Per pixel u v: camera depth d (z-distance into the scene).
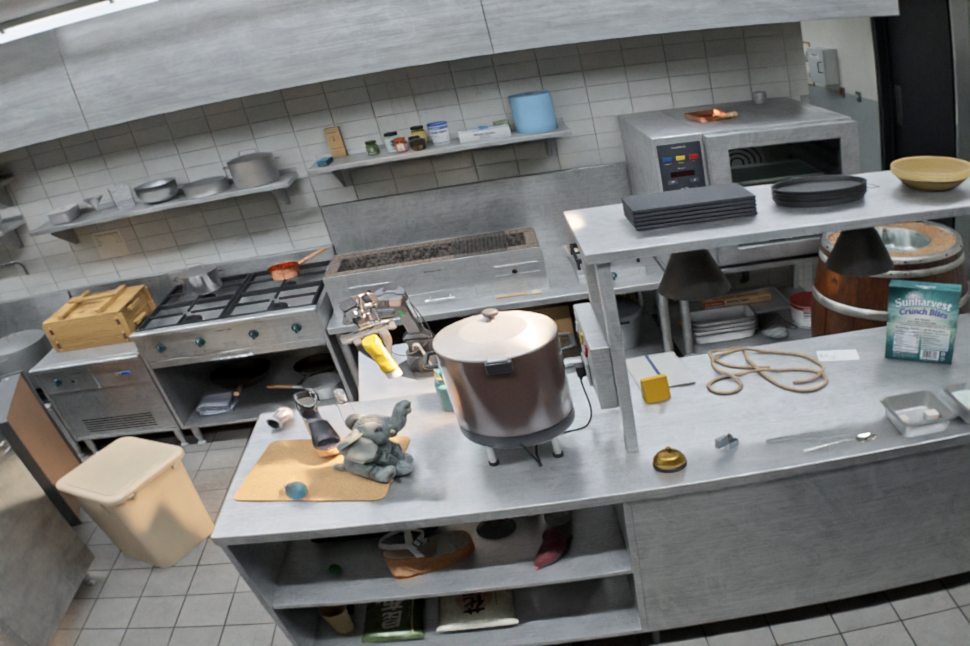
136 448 3.116
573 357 3.880
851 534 2.025
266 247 4.195
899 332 2.189
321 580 2.214
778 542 2.024
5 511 2.520
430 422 2.351
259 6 2.574
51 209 4.019
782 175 3.529
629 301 3.968
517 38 2.674
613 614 2.297
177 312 4.023
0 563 2.395
